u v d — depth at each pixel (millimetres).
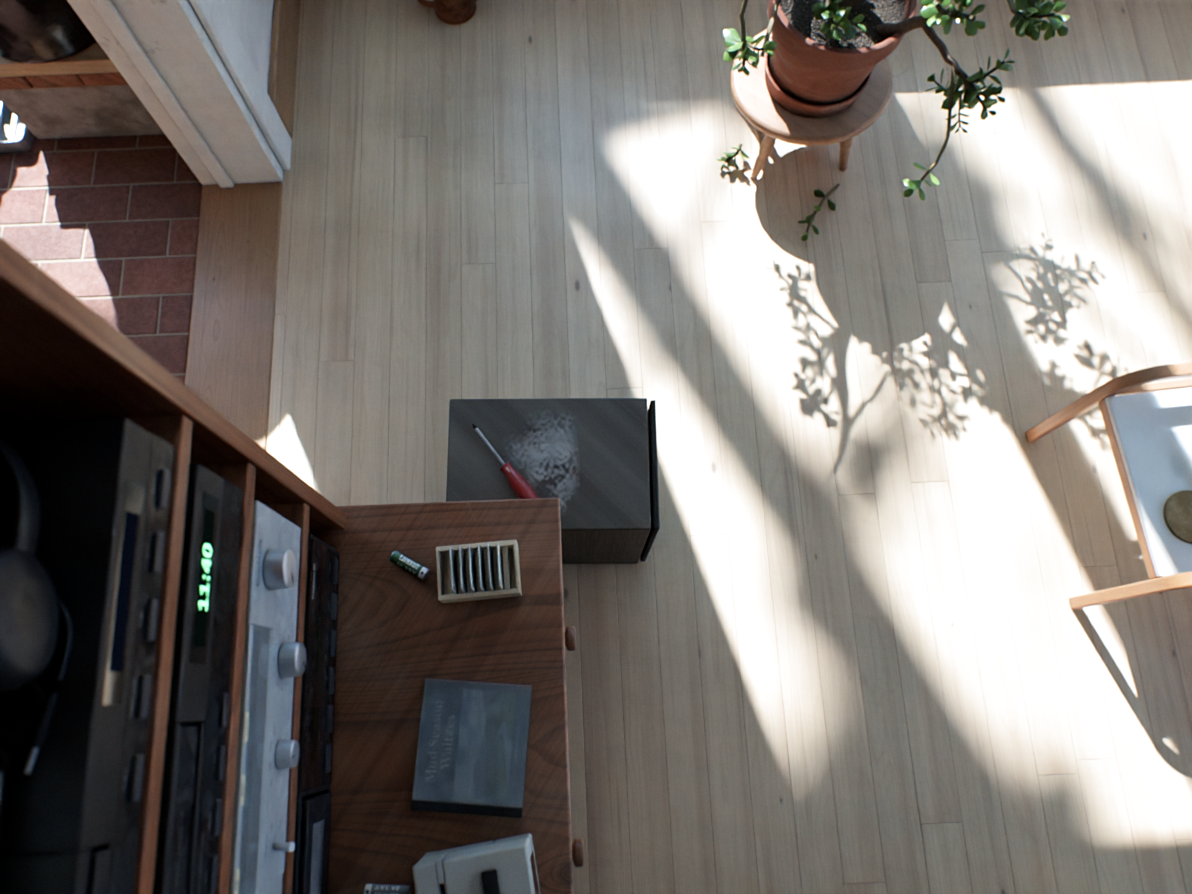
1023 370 1980
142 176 2147
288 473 854
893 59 2215
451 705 995
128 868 537
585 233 2089
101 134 2165
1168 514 1569
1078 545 1869
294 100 2196
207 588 667
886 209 2097
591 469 1529
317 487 1924
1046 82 2191
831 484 1912
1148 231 2073
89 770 500
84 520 539
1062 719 1772
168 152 2165
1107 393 1634
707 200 2110
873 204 2101
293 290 2057
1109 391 1628
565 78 2211
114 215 2118
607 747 1767
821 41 1711
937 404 1960
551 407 1561
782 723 1776
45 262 2087
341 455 1944
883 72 1949
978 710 1778
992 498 1899
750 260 2064
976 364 1985
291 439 1956
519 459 1535
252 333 2023
